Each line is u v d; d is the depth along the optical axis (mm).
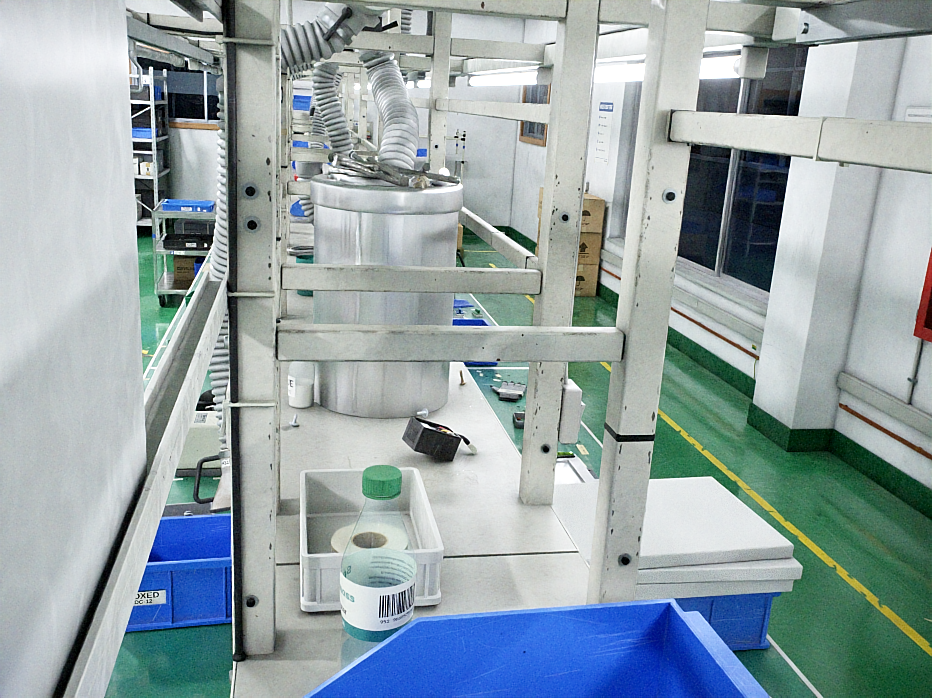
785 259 5115
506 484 1269
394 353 803
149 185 11655
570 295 1133
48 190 231
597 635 703
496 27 11927
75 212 260
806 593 3568
